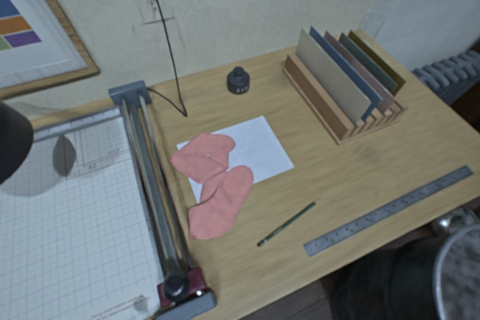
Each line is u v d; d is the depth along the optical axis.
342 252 0.477
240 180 0.549
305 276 0.455
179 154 0.566
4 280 0.419
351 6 0.755
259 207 0.523
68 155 0.548
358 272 1.042
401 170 0.571
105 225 0.470
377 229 0.501
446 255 0.646
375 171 0.569
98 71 0.587
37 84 0.553
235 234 0.493
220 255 0.473
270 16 0.671
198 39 0.643
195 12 0.580
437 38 1.181
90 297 0.408
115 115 0.593
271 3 0.640
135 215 0.480
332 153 0.593
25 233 0.460
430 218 0.513
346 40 0.642
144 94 0.622
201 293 0.384
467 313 0.580
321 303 1.195
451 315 0.578
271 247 0.481
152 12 0.537
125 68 0.627
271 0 0.632
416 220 0.511
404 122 0.644
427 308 0.610
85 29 0.516
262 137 0.614
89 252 0.444
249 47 0.732
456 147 0.605
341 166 0.575
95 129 0.585
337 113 0.577
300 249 0.480
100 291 0.413
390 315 0.745
